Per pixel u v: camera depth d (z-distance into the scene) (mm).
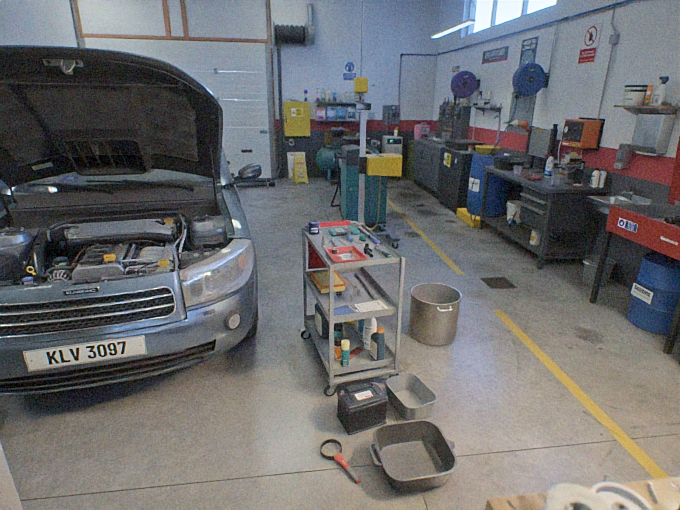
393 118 9604
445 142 7260
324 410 2511
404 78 9354
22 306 2023
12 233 2612
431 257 4966
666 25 3701
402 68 9277
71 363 2066
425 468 2121
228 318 2384
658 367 2963
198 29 8506
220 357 3007
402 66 9263
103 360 2119
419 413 2410
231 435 2316
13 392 2134
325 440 2254
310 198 7789
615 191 4344
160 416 2446
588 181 4706
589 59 4646
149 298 2168
